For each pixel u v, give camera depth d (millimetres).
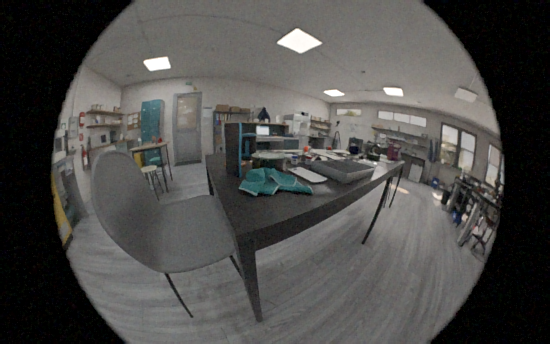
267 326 399
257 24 1124
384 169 665
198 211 624
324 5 624
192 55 1700
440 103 1438
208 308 440
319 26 1078
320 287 647
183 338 192
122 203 249
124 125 1990
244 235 186
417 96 1969
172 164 3067
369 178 471
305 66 2577
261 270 780
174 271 261
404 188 2335
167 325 219
